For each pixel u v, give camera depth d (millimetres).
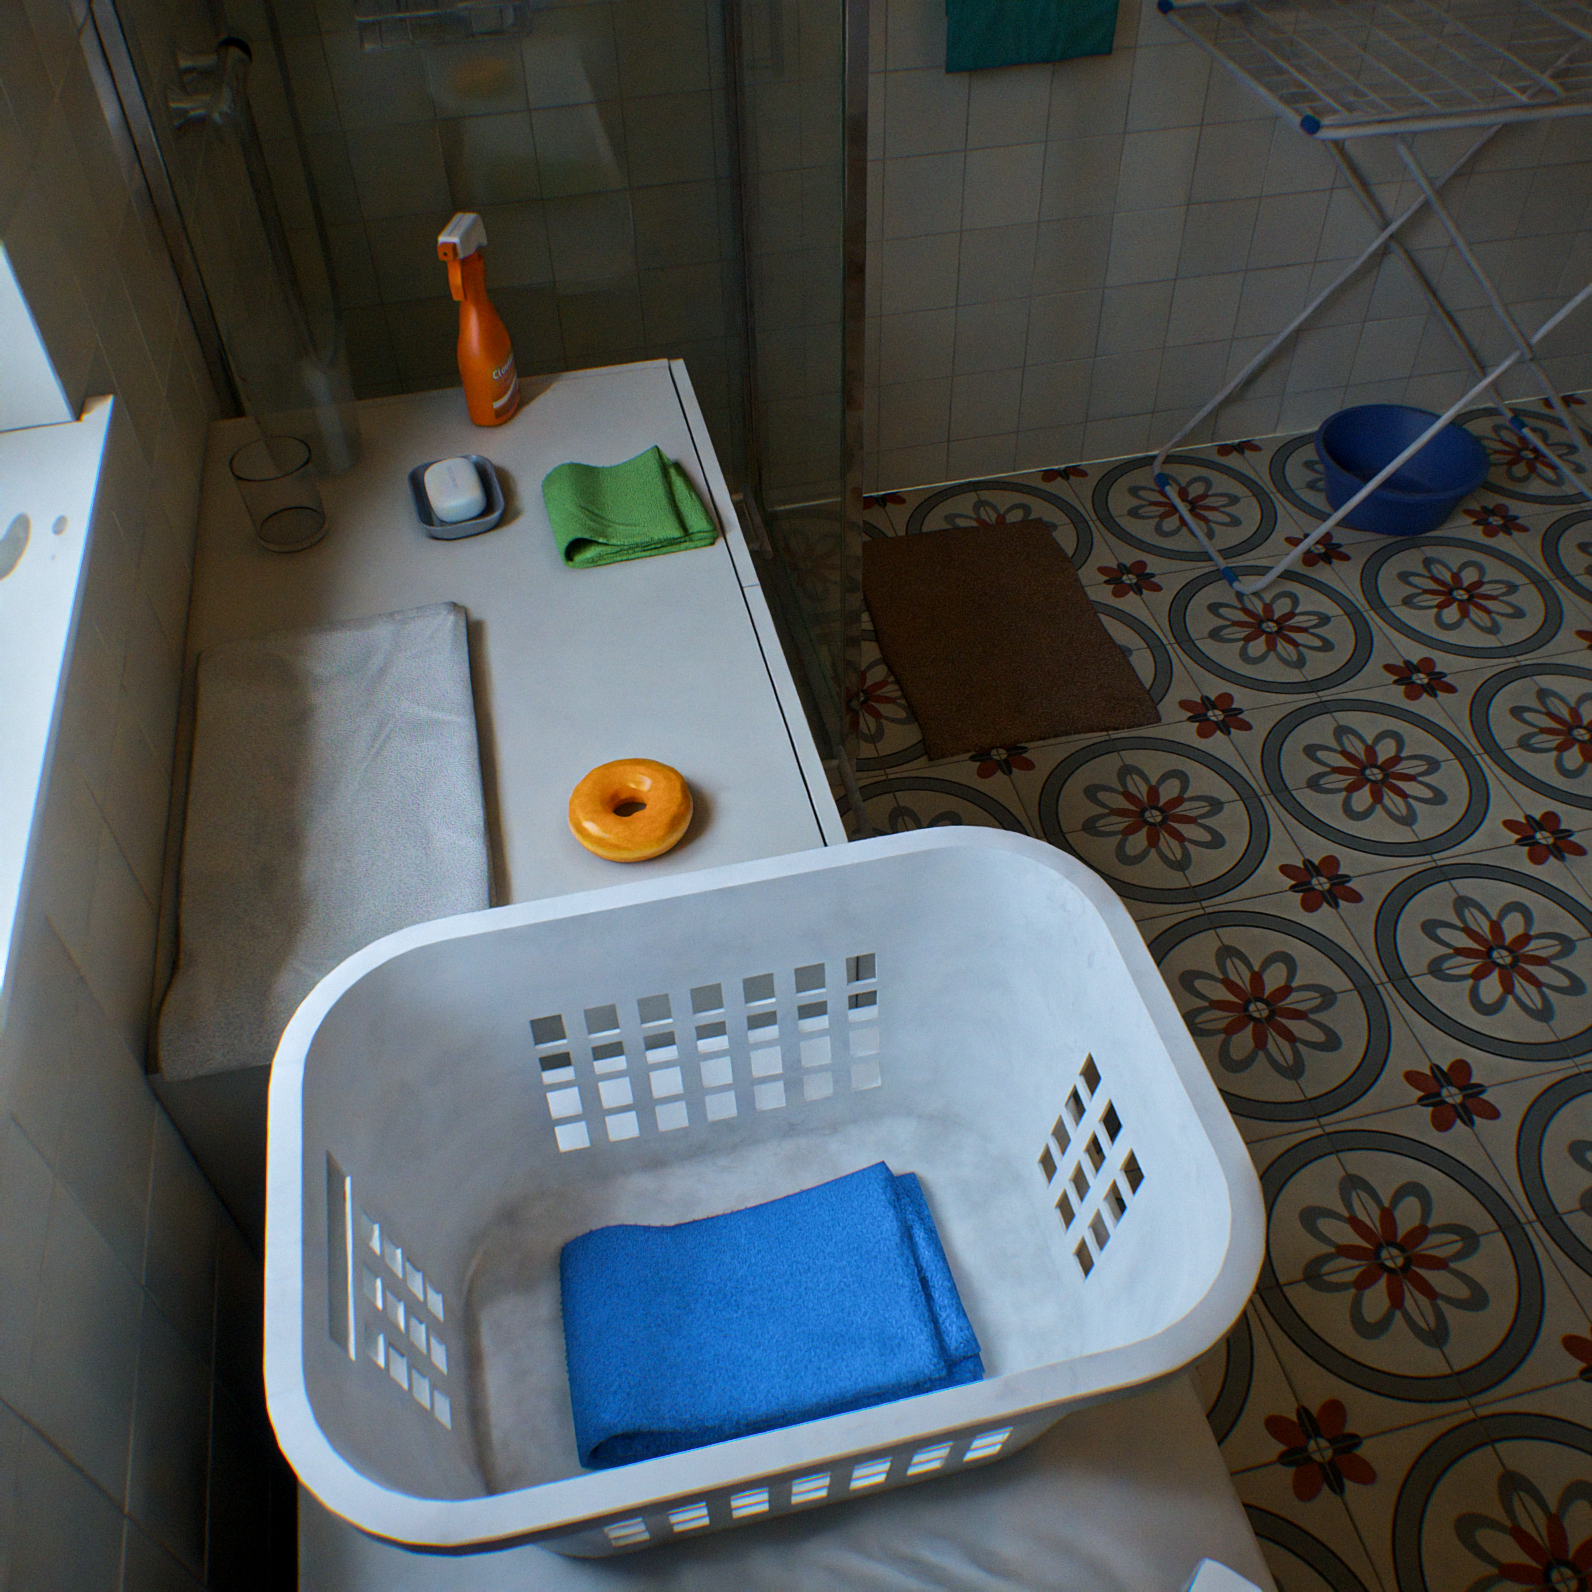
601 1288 913
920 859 908
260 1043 1031
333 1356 724
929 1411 666
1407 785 2442
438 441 1619
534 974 893
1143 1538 847
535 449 1604
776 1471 649
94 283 1279
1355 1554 1614
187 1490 976
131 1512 873
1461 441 2956
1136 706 2575
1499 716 2554
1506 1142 1971
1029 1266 963
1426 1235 1880
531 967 889
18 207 1101
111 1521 841
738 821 1211
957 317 2805
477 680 1339
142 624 1251
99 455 1123
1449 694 2596
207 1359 1070
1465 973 2170
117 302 1347
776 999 951
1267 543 2913
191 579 1457
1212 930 2236
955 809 2423
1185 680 2633
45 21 1255
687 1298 927
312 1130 788
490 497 1527
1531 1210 1901
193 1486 989
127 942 1066
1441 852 2337
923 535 2935
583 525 1437
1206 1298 701
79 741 1039
